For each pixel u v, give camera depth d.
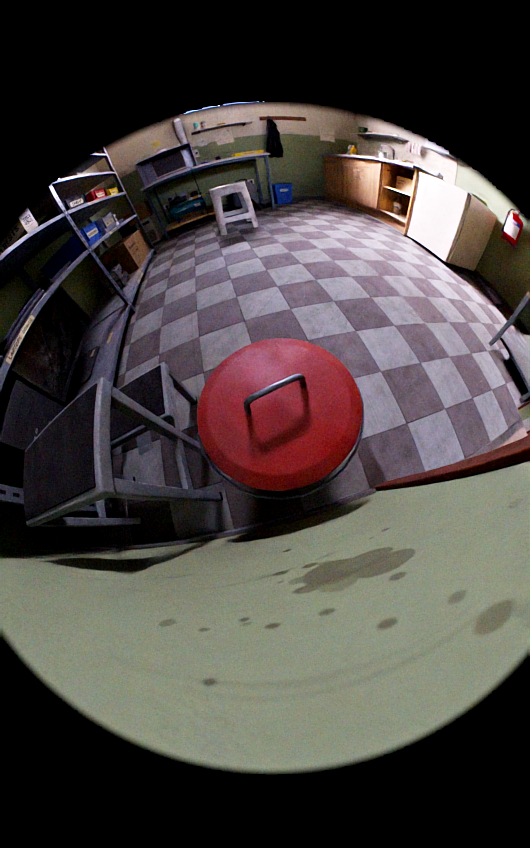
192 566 0.215
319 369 0.339
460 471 0.186
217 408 0.339
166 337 0.806
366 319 0.711
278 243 0.997
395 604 0.053
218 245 1.095
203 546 0.389
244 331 0.749
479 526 0.068
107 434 0.212
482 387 0.571
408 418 0.580
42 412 0.337
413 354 0.645
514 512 0.050
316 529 0.282
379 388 0.620
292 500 0.557
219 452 0.320
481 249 0.530
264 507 0.560
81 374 0.727
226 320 0.782
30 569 0.110
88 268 0.813
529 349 0.483
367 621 0.050
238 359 0.364
